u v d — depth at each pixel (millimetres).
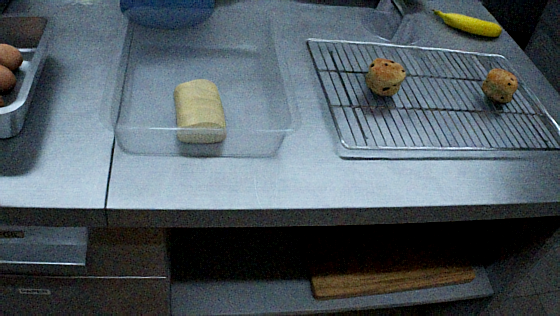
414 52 957
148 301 801
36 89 704
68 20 856
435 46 993
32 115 662
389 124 772
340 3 1064
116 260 702
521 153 776
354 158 701
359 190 657
